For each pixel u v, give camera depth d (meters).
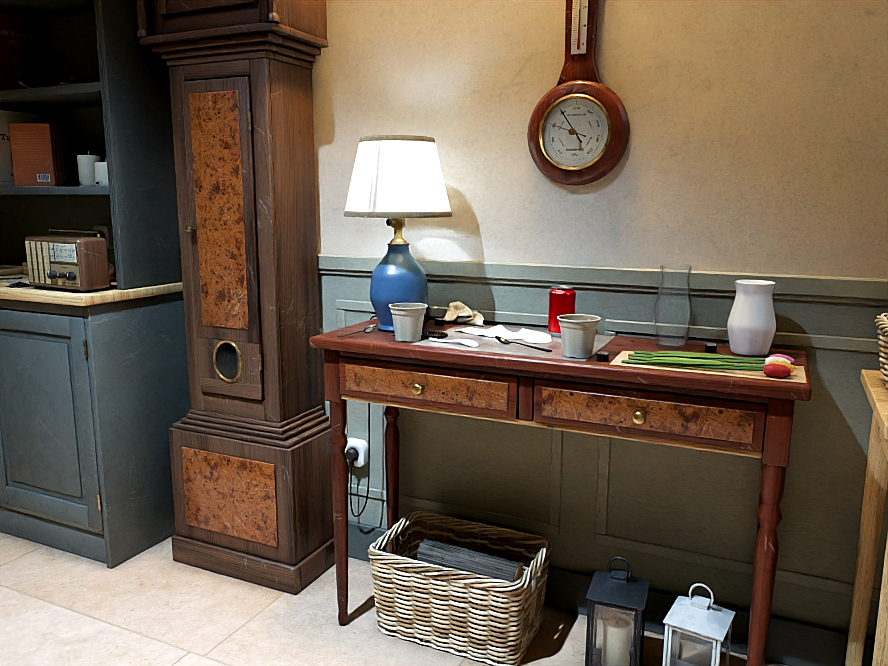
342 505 1.880
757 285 1.556
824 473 1.699
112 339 2.175
